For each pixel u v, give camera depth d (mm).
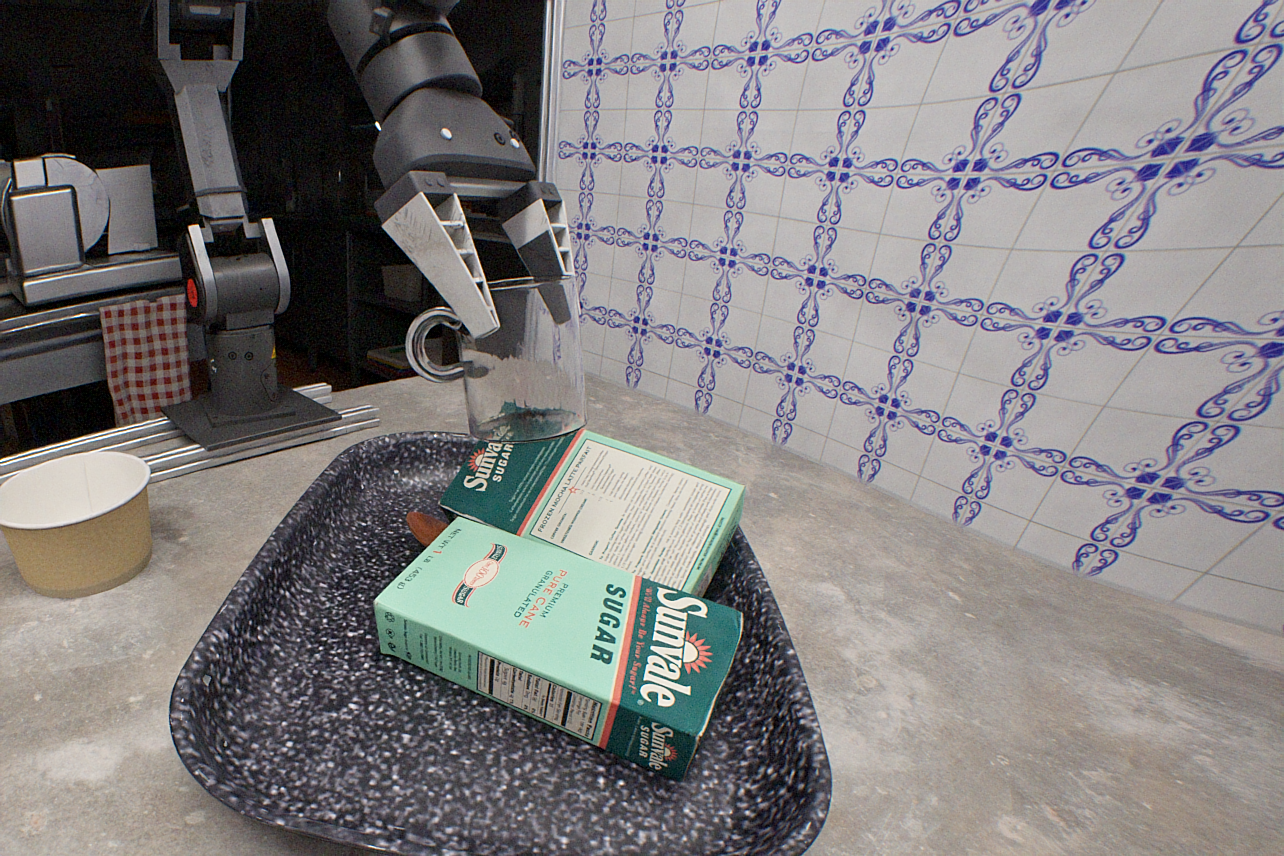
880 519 519
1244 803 258
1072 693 323
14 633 388
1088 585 427
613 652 303
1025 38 377
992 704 319
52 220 1245
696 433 678
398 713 332
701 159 601
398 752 310
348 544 466
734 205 593
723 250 626
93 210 1410
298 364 3996
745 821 261
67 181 1341
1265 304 338
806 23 468
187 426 611
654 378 767
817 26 462
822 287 551
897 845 248
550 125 722
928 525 512
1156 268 363
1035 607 401
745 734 301
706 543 355
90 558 406
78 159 4501
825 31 459
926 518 524
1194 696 320
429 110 277
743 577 376
